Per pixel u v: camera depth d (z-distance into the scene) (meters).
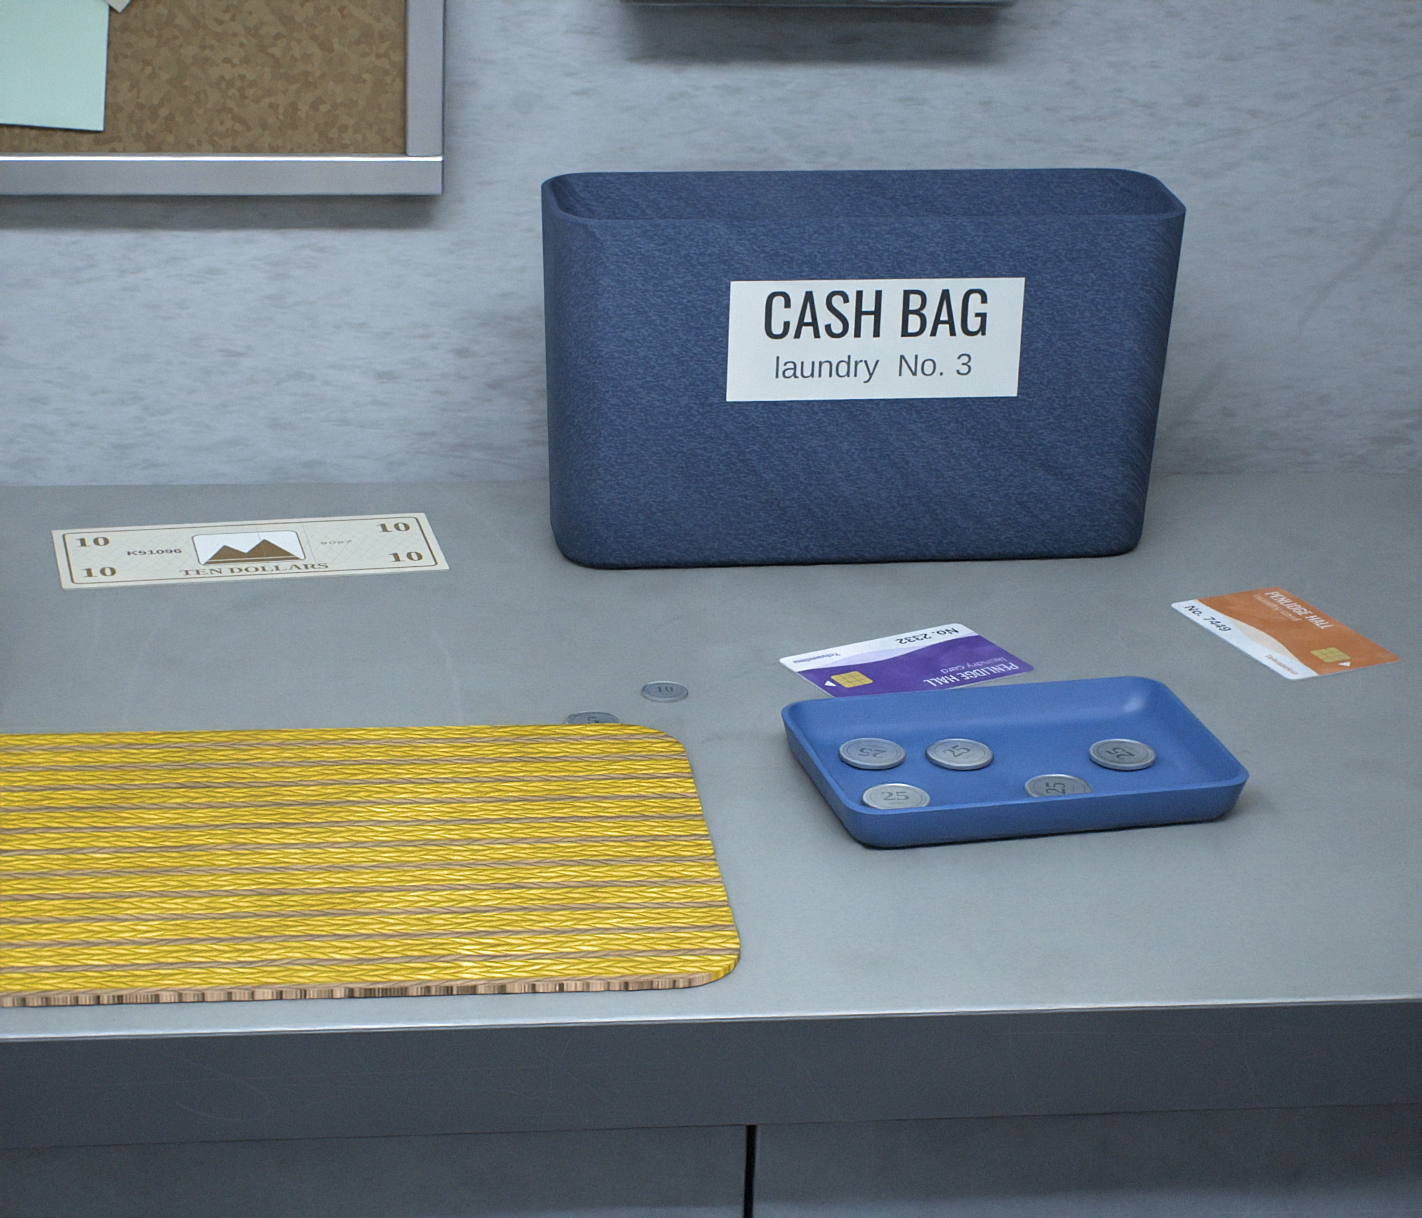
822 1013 1.188
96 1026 1.162
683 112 1.615
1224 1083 1.213
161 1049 1.160
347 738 1.362
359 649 1.450
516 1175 1.227
